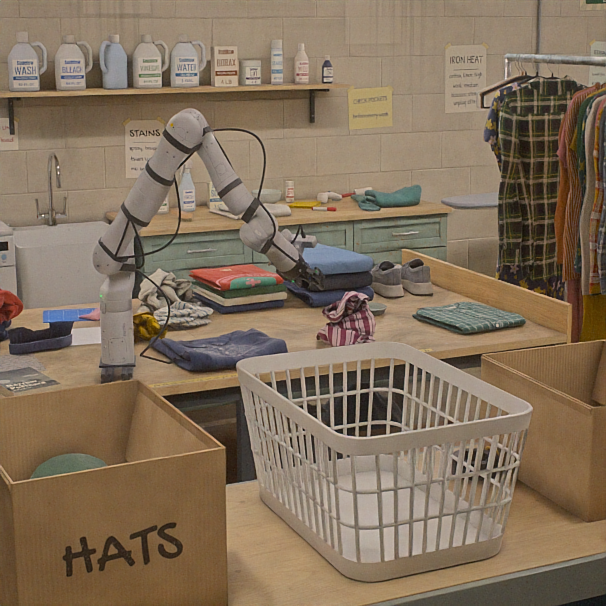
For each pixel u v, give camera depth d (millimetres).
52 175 6166
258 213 3220
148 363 3567
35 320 4094
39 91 5902
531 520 2160
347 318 3722
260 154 6618
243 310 4198
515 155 4713
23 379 3317
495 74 7144
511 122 4679
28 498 1668
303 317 4119
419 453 2506
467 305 4133
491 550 2002
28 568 1686
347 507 2206
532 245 4819
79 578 1723
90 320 4086
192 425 1901
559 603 1993
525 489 2304
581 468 2150
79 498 1701
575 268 4314
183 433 1936
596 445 2122
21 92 5820
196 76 6220
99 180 6272
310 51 6630
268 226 3224
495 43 7106
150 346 3463
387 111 6891
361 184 6908
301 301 4357
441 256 6486
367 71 6795
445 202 6684
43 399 2065
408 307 4257
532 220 4796
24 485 1662
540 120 4734
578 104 4281
